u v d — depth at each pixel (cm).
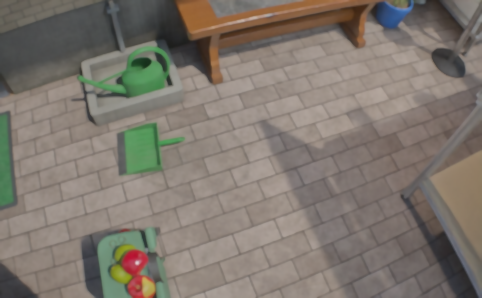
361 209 181.8
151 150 192.3
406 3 236.5
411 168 194.0
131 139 194.8
